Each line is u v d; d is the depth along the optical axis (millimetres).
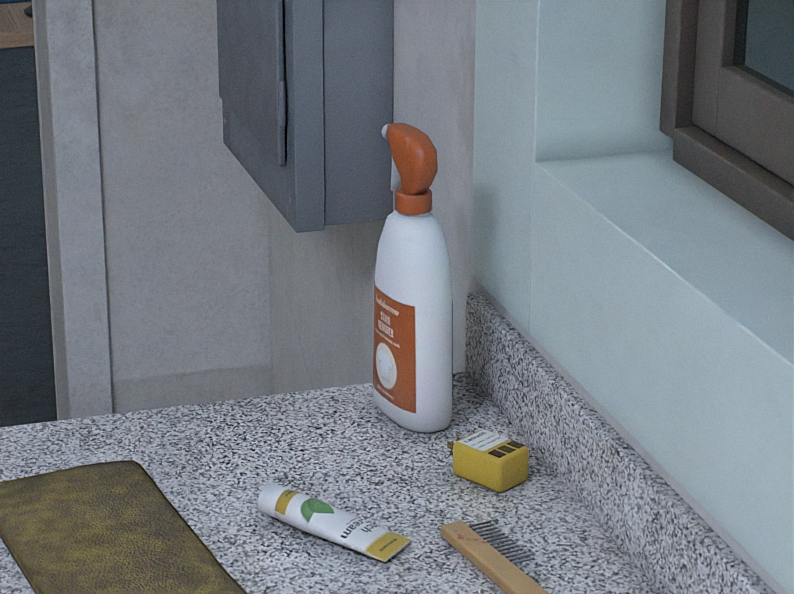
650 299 1629
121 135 2815
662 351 1617
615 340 1709
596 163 1846
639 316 1654
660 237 1657
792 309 1507
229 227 2911
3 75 3689
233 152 2553
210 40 2807
